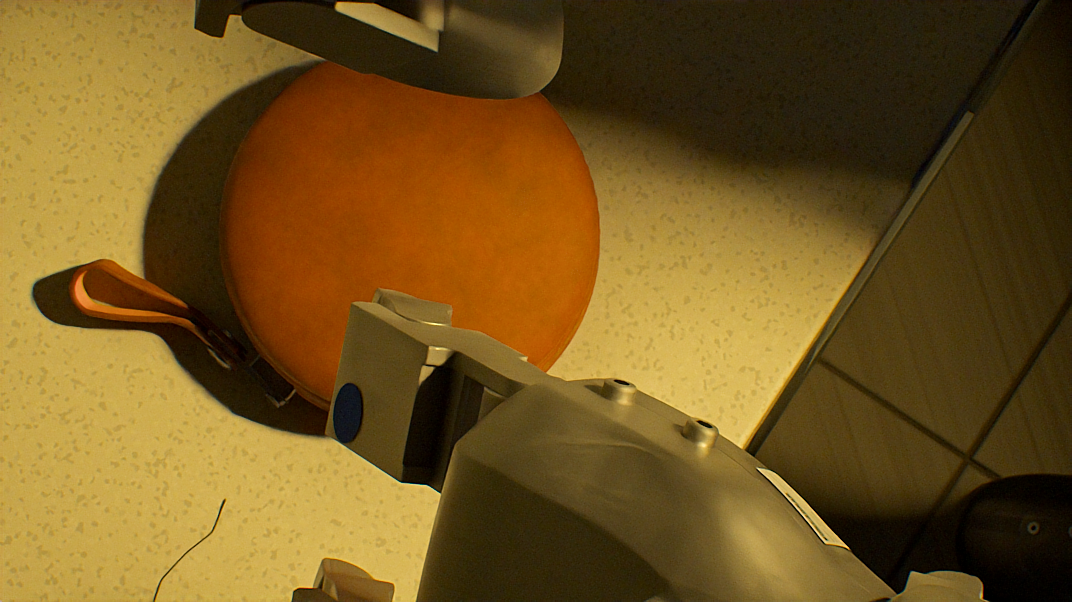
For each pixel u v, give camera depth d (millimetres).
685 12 785
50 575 761
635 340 770
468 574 545
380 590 620
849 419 1623
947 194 1644
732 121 780
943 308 1633
